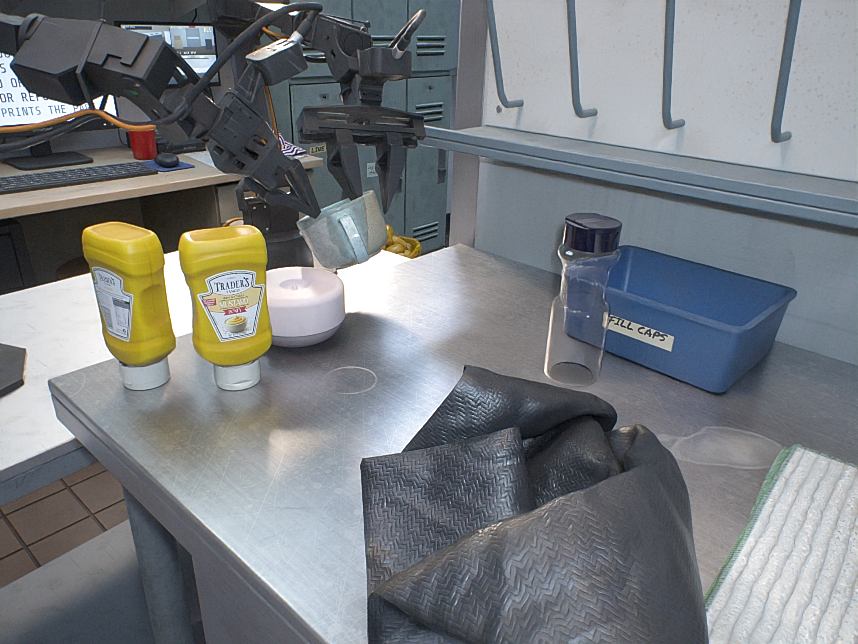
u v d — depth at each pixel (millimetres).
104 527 1681
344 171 733
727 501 480
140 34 572
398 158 754
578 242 565
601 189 840
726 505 476
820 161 653
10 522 1689
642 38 734
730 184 589
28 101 2003
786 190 560
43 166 2010
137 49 566
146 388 595
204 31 2422
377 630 328
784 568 409
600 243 559
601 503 292
